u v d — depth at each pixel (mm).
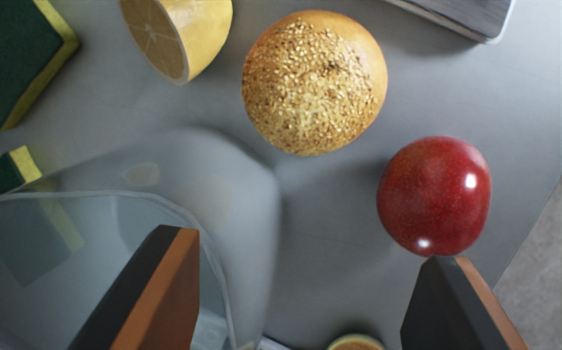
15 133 270
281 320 283
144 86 253
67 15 246
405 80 238
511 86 232
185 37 189
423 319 72
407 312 82
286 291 277
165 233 75
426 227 197
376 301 273
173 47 200
